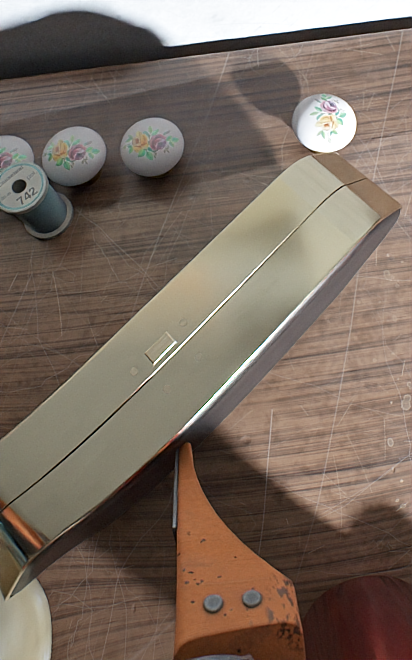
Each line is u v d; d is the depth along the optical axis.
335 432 0.250
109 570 0.220
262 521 0.232
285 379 0.263
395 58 0.346
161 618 0.210
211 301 0.180
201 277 0.184
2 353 0.273
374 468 0.242
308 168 0.204
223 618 0.100
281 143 0.322
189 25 0.353
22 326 0.279
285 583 0.109
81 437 0.162
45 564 0.170
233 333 0.175
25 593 0.211
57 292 0.287
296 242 0.188
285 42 0.381
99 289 0.286
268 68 0.347
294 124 0.300
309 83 0.341
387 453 0.244
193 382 0.169
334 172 0.211
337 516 0.232
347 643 0.165
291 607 0.102
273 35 0.373
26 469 0.157
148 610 0.212
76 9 0.328
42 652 0.205
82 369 0.171
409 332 0.270
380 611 0.174
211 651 0.098
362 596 0.188
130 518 0.234
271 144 0.322
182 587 0.110
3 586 0.161
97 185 0.314
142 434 0.162
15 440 0.161
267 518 0.233
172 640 0.207
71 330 0.277
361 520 0.230
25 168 0.273
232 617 0.100
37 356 0.272
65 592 0.216
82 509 0.151
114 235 0.300
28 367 0.269
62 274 0.291
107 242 0.298
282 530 0.230
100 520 0.174
